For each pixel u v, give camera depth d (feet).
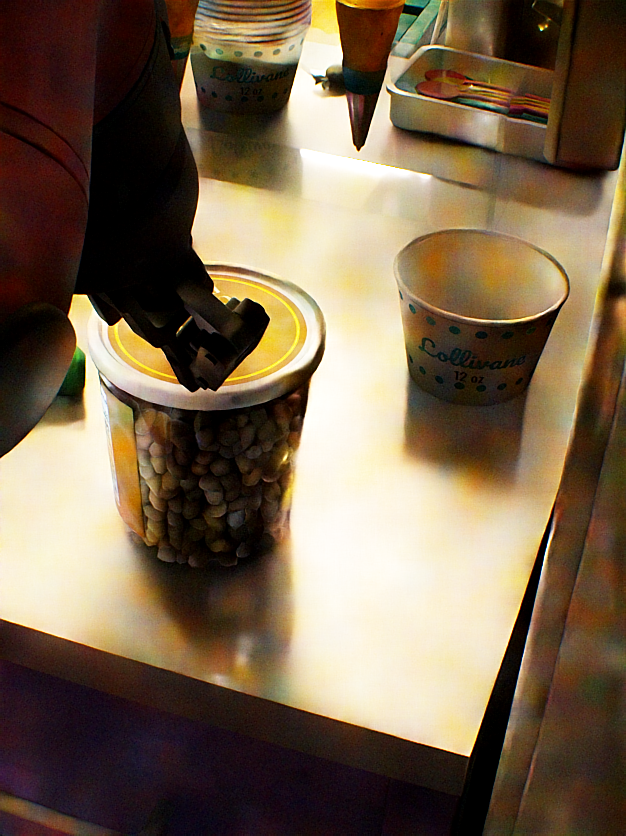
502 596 2.402
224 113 3.745
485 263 2.917
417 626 2.341
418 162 3.577
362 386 2.839
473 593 2.405
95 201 1.426
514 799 2.097
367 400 2.804
